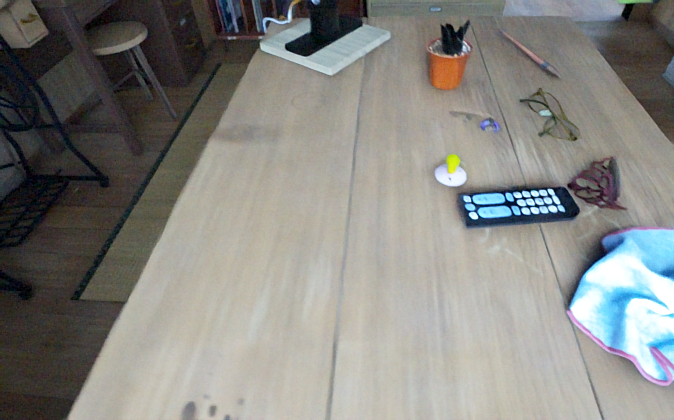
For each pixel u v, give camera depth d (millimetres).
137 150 1789
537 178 567
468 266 469
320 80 789
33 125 1415
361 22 912
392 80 776
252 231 523
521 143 624
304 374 391
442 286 452
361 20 921
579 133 620
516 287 447
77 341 1190
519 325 415
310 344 412
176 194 1616
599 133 633
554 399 363
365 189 568
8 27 1228
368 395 374
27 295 1293
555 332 407
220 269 483
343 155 623
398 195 557
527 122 662
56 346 1181
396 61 830
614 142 615
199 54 2358
